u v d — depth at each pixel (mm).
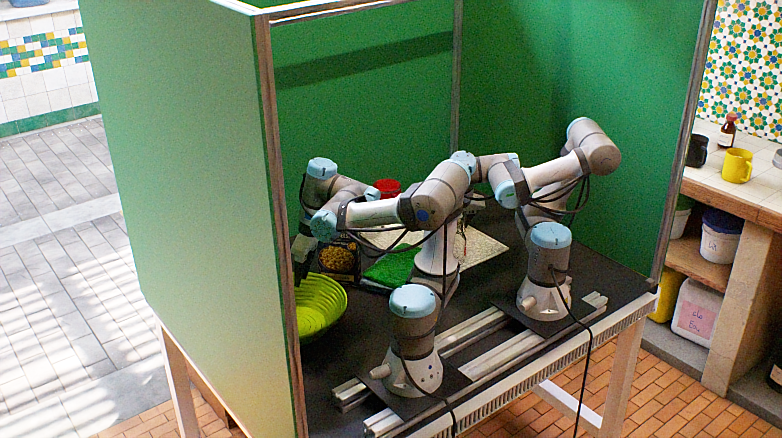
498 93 2094
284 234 1003
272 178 952
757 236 2216
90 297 3119
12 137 4778
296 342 1100
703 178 2331
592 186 1913
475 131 2230
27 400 2548
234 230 1109
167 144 1252
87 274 3279
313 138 1975
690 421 2422
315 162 1467
